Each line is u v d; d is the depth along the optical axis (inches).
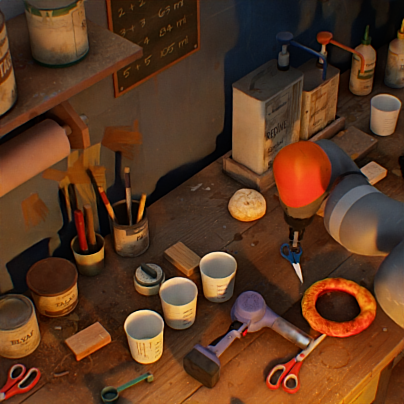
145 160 94.27
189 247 90.96
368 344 81.16
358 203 69.56
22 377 78.63
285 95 92.16
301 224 81.85
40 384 78.37
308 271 88.18
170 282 82.78
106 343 81.60
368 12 115.13
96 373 79.22
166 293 83.17
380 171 97.92
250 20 96.51
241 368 79.43
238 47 97.21
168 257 89.14
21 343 79.57
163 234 92.44
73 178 86.76
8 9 70.97
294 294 85.95
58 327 83.19
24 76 65.08
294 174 74.40
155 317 79.92
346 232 69.80
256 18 97.16
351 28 113.75
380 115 102.10
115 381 78.55
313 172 74.49
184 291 83.66
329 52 112.42
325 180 75.52
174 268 88.78
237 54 97.69
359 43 117.20
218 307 84.86
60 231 89.21
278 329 80.75
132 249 89.21
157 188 98.31
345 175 72.99
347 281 85.40
